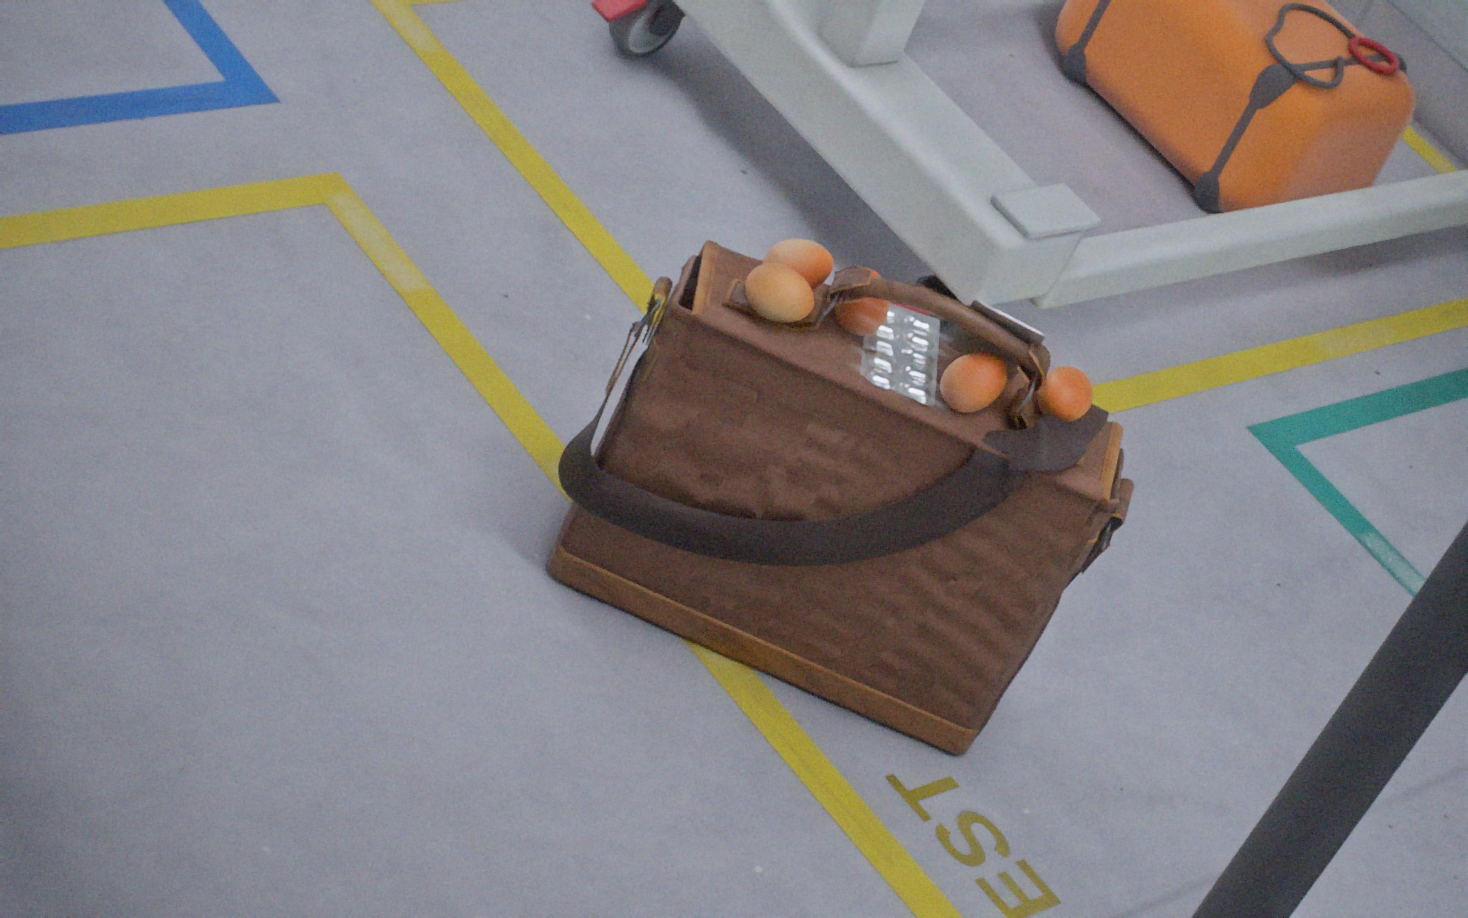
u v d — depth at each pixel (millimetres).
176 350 2634
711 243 2523
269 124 2950
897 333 2516
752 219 3169
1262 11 3576
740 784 2506
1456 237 3790
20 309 2588
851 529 2514
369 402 2689
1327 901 2692
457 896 2281
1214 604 2975
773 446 2495
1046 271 3043
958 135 3080
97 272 2670
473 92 3139
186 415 2574
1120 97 3629
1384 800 2841
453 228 2942
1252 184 3517
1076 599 2890
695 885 2394
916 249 3038
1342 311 3526
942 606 2551
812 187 3264
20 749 2208
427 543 2577
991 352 2507
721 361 2464
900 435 2476
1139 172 3583
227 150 2889
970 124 3107
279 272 2778
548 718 2473
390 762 2361
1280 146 3486
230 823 2241
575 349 2873
